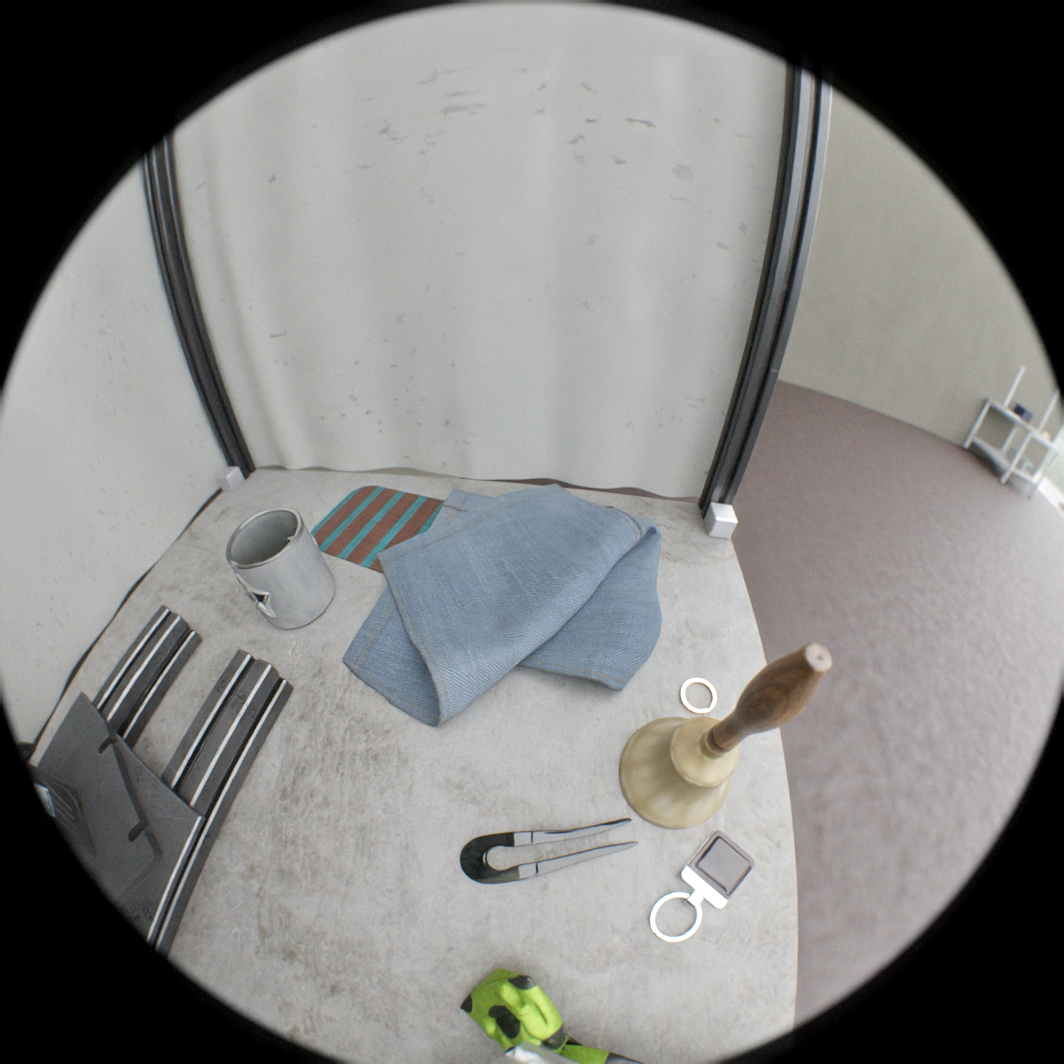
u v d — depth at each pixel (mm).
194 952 93
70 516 220
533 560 340
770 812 189
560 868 164
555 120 191
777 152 170
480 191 239
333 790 203
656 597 302
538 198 245
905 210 1674
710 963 122
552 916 154
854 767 774
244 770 195
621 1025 99
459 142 205
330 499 432
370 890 158
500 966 130
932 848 510
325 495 439
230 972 93
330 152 208
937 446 2838
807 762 817
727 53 112
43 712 165
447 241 274
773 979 104
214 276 293
